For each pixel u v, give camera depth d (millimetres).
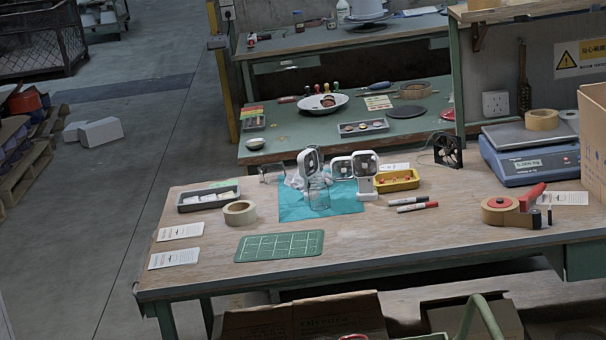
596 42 2844
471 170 2766
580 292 2993
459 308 2595
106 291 4101
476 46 2783
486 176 2699
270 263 2319
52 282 4285
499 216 2324
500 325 2537
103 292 4096
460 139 2756
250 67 5782
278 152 3222
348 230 2453
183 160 5866
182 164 5785
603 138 2282
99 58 9945
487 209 2338
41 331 3815
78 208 5249
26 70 9116
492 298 2715
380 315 2825
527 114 2750
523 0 2591
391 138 3217
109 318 3838
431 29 5044
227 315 2964
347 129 3274
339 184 2809
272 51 5057
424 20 5274
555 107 2928
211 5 5690
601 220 2291
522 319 2877
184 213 2758
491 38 2824
